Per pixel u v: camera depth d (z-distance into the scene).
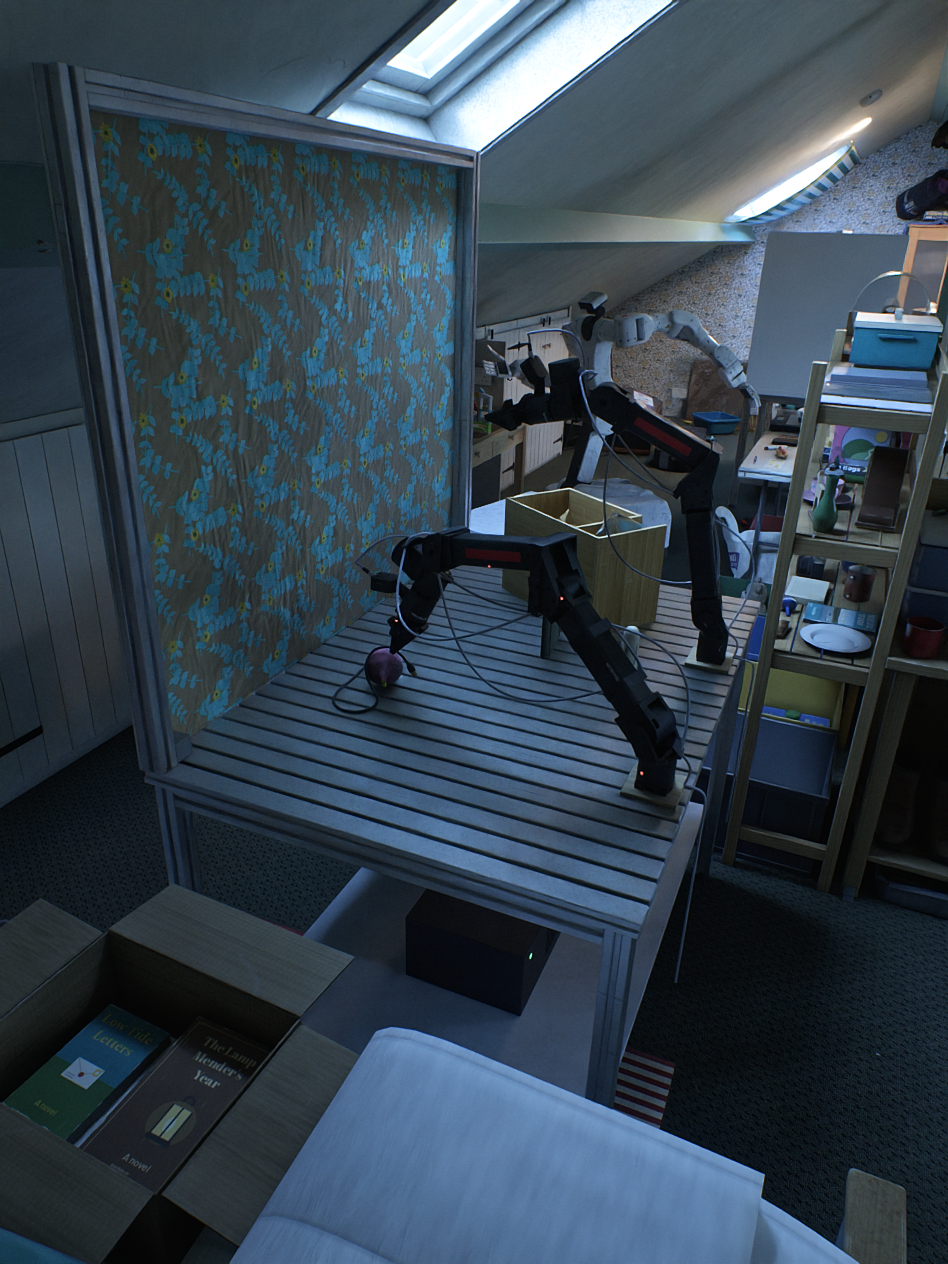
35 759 2.814
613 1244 0.816
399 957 1.929
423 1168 0.871
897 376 2.277
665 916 2.068
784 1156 1.781
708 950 2.287
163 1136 1.062
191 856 1.543
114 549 1.285
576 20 2.166
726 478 6.705
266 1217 0.848
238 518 1.558
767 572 4.263
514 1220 0.831
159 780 1.451
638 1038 2.032
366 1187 0.853
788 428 4.674
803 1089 1.923
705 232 6.000
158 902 1.334
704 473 1.687
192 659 1.516
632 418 1.692
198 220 1.331
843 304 5.252
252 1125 1.010
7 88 1.189
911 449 2.750
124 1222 0.903
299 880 2.486
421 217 1.949
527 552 1.435
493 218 2.900
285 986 1.188
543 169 2.863
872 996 2.164
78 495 2.767
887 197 7.484
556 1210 0.841
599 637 1.412
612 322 4.275
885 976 2.224
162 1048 1.210
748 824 2.574
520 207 3.149
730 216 6.554
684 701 1.720
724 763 2.358
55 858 2.542
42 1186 0.935
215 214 1.362
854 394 2.167
